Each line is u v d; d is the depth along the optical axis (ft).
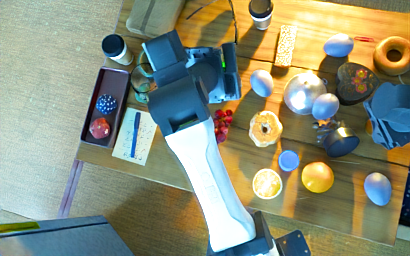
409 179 4.619
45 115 6.387
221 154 3.349
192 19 3.640
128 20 3.639
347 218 3.057
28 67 6.626
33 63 6.621
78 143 6.175
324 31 3.371
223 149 3.353
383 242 2.976
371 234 3.003
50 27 6.688
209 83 2.025
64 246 4.319
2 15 6.934
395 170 3.054
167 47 1.745
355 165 3.119
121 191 5.890
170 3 3.573
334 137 2.939
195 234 5.552
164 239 5.627
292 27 3.385
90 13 6.582
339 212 3.077
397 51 3.219
